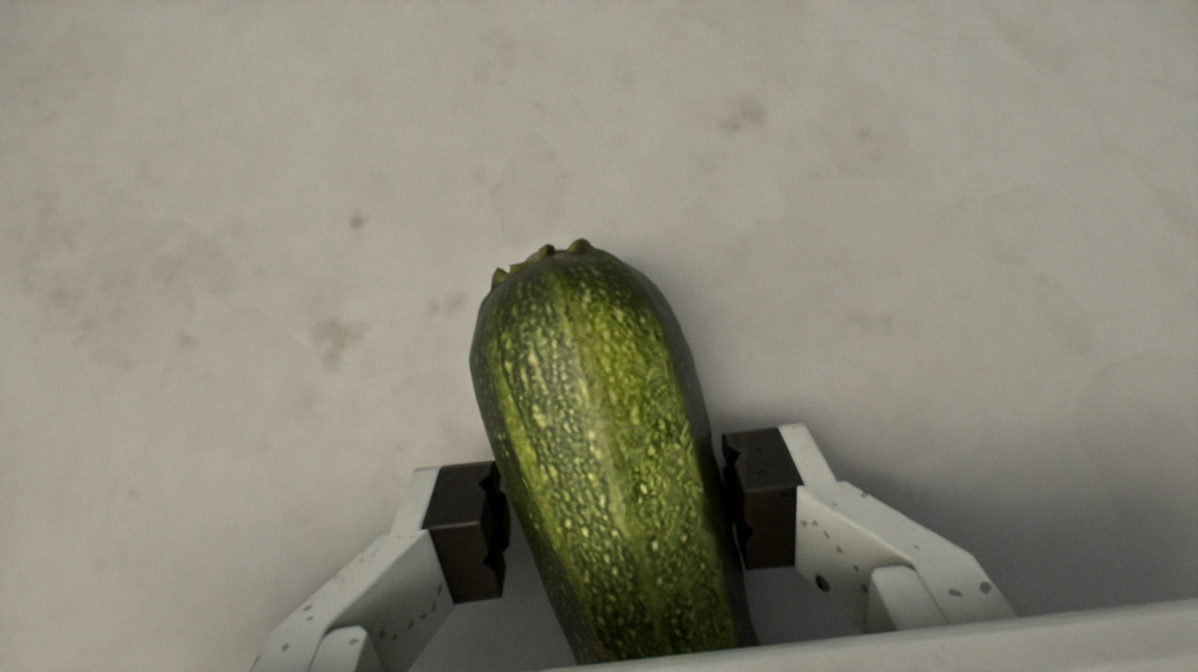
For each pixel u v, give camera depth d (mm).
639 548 90
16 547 134
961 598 73
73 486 135
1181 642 58
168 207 145
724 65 140
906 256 129
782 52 140
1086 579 116
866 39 138
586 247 106
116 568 131
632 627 90
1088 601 115
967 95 134
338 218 141
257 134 147
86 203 147
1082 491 118
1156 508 117
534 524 96
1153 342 122
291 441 133
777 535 99
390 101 145
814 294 129
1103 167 129
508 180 139
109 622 129
